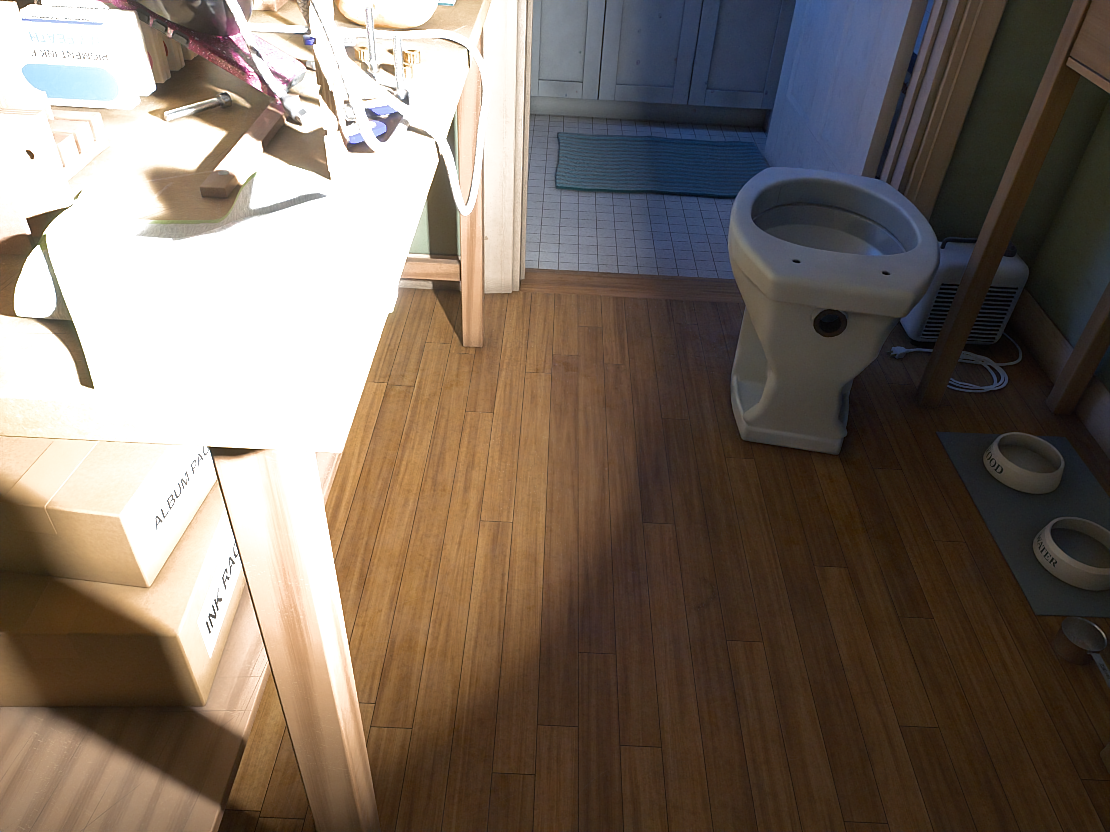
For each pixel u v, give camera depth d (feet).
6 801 2.715
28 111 1.533
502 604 4.318
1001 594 4.537
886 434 5.568
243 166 2.019
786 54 8.534
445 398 5.634
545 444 5.317
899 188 6.163
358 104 1.828
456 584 4.405
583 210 8.008
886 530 4.872
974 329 6.277
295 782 3.538
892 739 3.831
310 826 3.399
